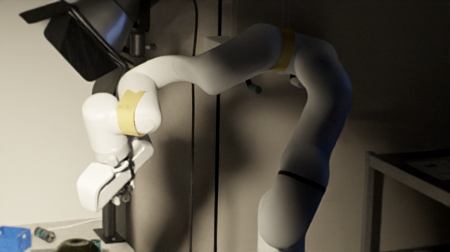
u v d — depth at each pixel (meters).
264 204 2.242
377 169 3.513
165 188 3.450
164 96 3.387
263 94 3.505
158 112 2.244
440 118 3.762
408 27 3.645
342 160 3.657
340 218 3.700
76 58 2.533
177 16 3.350
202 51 3.402
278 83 3.516
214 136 3.474
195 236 3.521
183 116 3.423
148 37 3.330
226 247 3.568
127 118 2.230
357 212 3.719
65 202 3.254
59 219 3.258
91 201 2.323
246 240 3.589
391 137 3.707
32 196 3.214
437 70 3.719
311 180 2.172
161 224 3.470
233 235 3.569
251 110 3.501
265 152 3.549
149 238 3.465
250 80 3.265
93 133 2.268
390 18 3.614
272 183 3.581
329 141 2.239
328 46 2.265
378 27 3.604
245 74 2.224
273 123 3.538
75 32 2.538
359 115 3.645
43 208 3.234
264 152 3.548
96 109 2.242
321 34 3.535
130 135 2.376
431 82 3.720
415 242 3.829
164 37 3.348
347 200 3.695
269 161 3.561
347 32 3.567
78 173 3.251
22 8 3.094
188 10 3.358
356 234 3.735
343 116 2.228
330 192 3.665
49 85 3.167
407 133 3.726
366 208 3.592
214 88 2.232
